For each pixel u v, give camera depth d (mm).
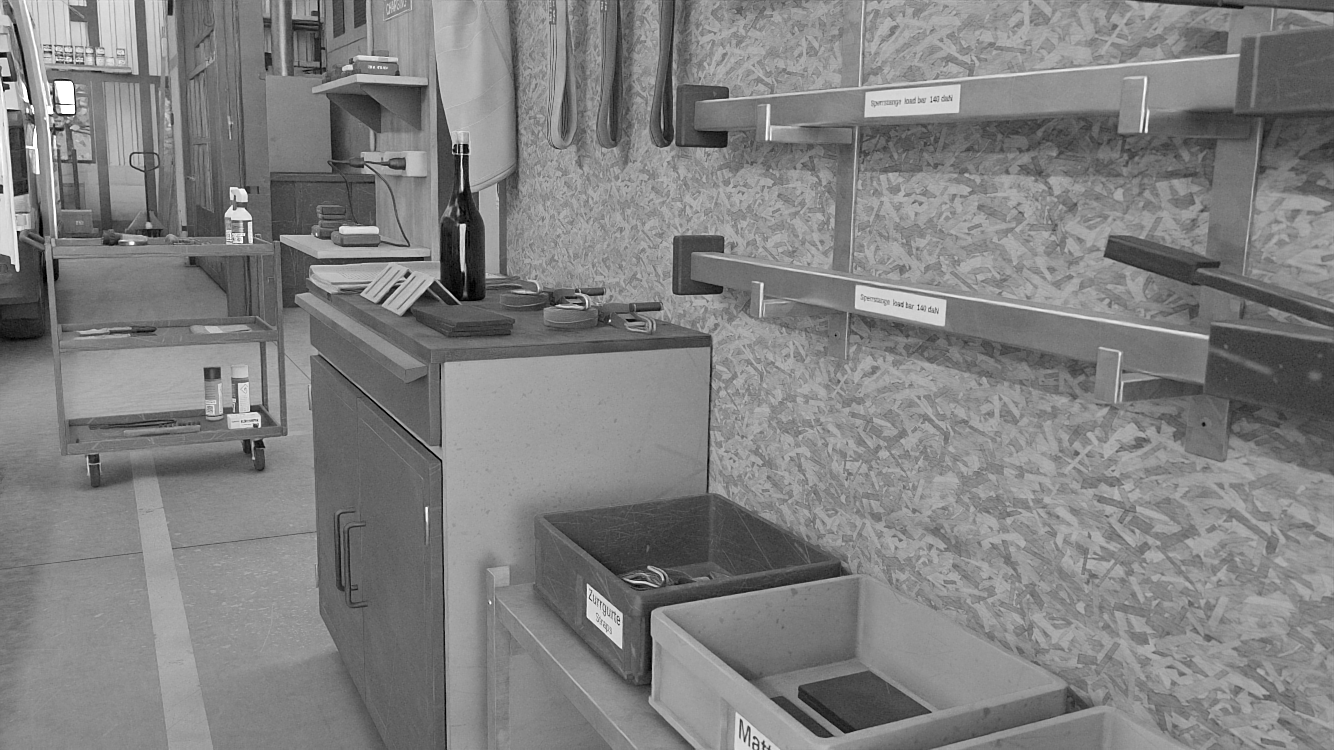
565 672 1385
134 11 16072
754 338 1725
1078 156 1137
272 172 10522
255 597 3073
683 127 1664
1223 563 1017
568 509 1777
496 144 2567
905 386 1406
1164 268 954
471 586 1727
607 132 2025
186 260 13058
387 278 2202
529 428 1724
